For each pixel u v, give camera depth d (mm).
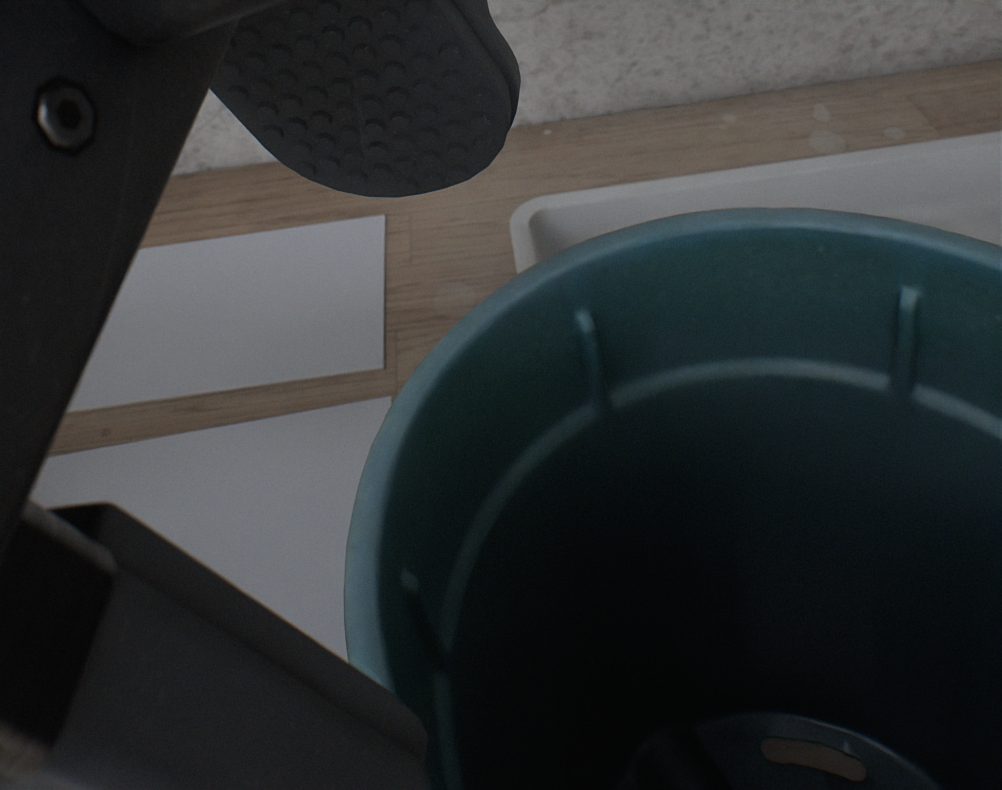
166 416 425
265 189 564
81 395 440
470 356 222
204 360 449
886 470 250
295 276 492
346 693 77
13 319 54
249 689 68
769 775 278
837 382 248
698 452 261
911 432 243
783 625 280
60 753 56
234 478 390
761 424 257
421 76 135
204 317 474
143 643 62
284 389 429
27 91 59
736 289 248
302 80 139
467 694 206
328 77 138
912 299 233
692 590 276
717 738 287
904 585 259
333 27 131
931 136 526
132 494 390
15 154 57
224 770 65
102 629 60
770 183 467
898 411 243
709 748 285
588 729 269
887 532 256
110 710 59
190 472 396
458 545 218
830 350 249
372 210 533
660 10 565
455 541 217
